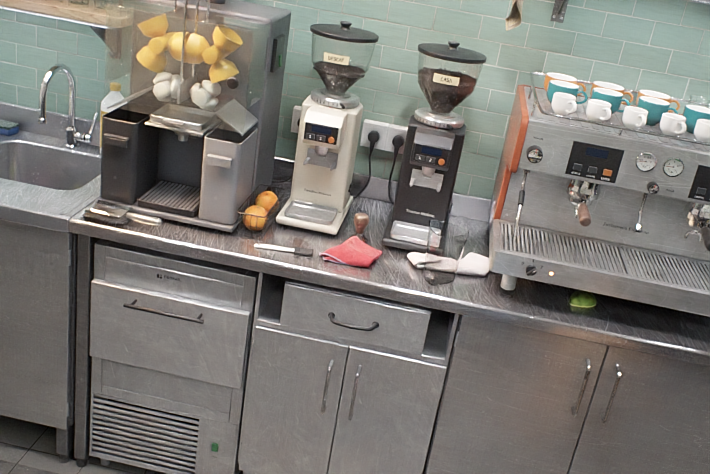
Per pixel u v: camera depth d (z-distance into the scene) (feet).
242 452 8.266
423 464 7.995
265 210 7.850
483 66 8.576
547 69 8.492
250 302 7.703
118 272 7.793
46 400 8.387
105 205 7.714
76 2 8.572
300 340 7.671
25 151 9.302
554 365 7.377
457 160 7.997
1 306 8.030
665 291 7.054
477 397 7.620
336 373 7.749
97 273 7.832
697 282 7.215
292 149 9.235
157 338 7.908
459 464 7.932
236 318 7.692
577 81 8.163
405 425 7.855
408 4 8.453
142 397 8.307
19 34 9.200
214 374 7.968
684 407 7.342
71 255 7.750
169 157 8.234
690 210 7.208
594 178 7.116
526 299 7.478
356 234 8.027
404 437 7.908
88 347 8.154
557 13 8.253
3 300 7.999
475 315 7.262
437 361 7.554
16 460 8.690
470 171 9.024
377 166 9.162
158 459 8.694
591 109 7.099
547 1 8.245
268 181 8.841
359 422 7.920
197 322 7.603
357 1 8.517
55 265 7.760
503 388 7.543
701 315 7.763
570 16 8.263
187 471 8.664
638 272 7.212
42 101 8.476
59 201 7.899
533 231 7.734
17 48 9.267
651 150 6.961
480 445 7.814
